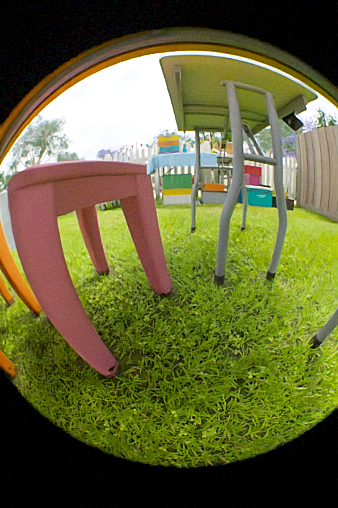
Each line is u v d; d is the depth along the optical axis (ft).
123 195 0.604
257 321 0.773
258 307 0.908
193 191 2.271
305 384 0.251
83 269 1.376
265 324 0.726
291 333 0.631
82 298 0.945
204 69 0.429
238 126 0.681
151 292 1.060
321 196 5.031
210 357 0.609
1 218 1.407
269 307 0.913
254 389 0.383
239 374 0.474
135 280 1.296
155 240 0.896
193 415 0.273
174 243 2.036
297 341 0.572
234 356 0.607
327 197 4.525
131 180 0.635
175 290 1.188
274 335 0.631
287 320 0.715
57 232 0.312
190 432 0.197
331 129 2.170
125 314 0.883
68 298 0.341
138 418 0.246
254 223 3.177
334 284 0.877
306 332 0.604
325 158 3.727
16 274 0.511
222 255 1.099
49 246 0.283
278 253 1.078
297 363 0.402
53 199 0.279
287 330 0.660
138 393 0.390
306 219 3.806
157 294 1.109
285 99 0.549
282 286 1.093
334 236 2.255
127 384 0.435
